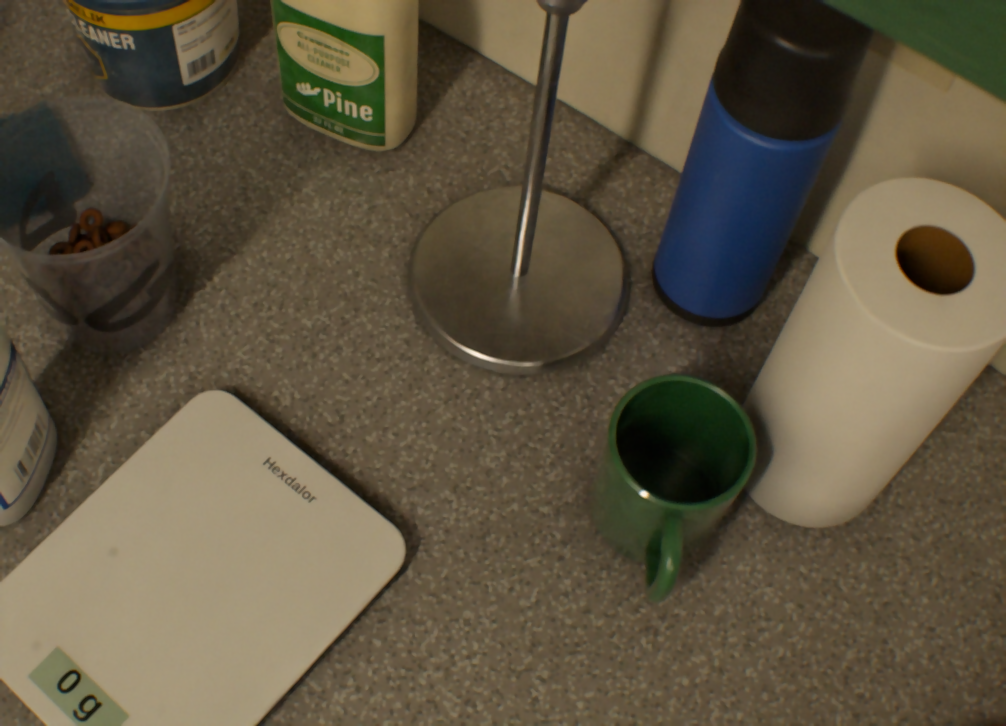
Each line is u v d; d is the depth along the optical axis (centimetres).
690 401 71.6
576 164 89.3
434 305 82.2
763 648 71.8
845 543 74.9
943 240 59.7
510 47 92.0
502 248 84.2
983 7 24.9
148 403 80.4
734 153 67.6
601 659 71.7
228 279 84.9
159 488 75.5
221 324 83.2
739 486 66.6
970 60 26.1
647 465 77.1
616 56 85.0
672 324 82.7
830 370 61.9
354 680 71.4
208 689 69.4
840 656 71.4
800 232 85.1
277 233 86.7
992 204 71.4
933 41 26.5
